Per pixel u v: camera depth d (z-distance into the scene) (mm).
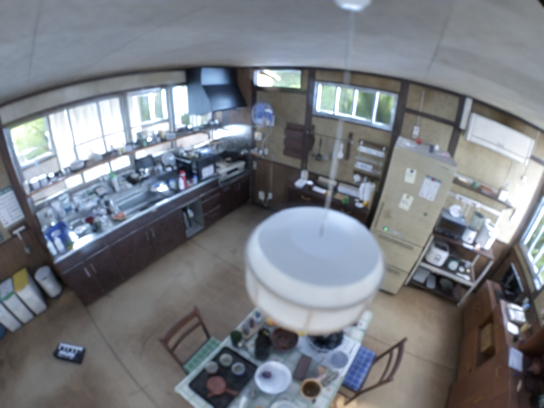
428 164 1678
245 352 1299
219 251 3199
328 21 614
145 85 2485
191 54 1517
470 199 1995
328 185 3102
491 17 192
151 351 1855
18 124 1485
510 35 204
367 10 436
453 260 2153
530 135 1241
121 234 2333
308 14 566
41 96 1477
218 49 1371
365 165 2690
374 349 1910
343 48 1076
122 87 2243
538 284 1093
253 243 767
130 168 3025
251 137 3668
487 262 2092
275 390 1063
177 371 1718
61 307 2060
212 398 1017
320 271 623
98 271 2178
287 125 3177
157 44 965
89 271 2074
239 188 3886
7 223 1638
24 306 1689
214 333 2116
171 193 3008
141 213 2456
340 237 744
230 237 3476
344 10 477
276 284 627
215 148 3977
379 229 2260
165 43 974
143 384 1545
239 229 3656
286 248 702
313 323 622
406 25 462
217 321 2243
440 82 1394
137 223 2482
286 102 3023
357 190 2940
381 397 1460
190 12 537
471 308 1877
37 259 2083
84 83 1830
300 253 680
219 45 1211
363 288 598
